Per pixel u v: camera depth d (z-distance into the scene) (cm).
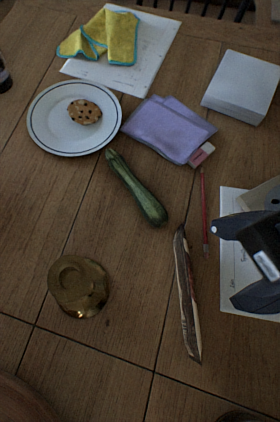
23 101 62.1
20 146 57.0
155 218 45.9
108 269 46.0
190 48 67.8
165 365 40.1
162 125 57.0
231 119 58.3
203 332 41.7
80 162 55.0
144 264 46.2
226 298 43.6
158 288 44.5
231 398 38.2
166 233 48.3
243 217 31.6
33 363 40.7
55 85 61.7
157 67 65.4
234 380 39.0
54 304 44.0
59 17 74.3
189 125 56.8
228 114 58.2
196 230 48.4
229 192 51.3
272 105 59.6
